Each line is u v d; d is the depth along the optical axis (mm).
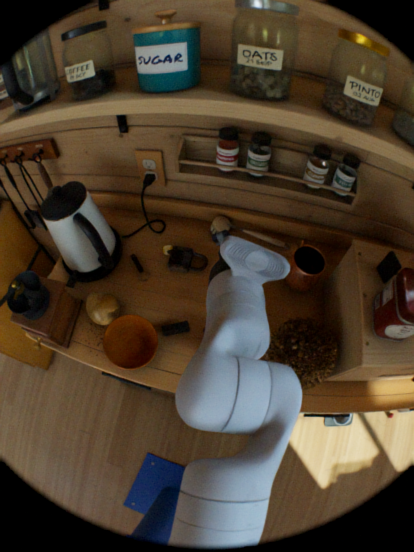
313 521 766
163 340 553
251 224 704
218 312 266
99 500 859
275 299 606
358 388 477
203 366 182
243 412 164
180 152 513
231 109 264
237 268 314
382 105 326
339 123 244
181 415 175
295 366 410
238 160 546
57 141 583
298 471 999
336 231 650
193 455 1084
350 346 403
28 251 1072
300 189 516
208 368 180
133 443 1106
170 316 584
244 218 690
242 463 138
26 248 1053
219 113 272
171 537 98
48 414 1137
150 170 625
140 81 269
